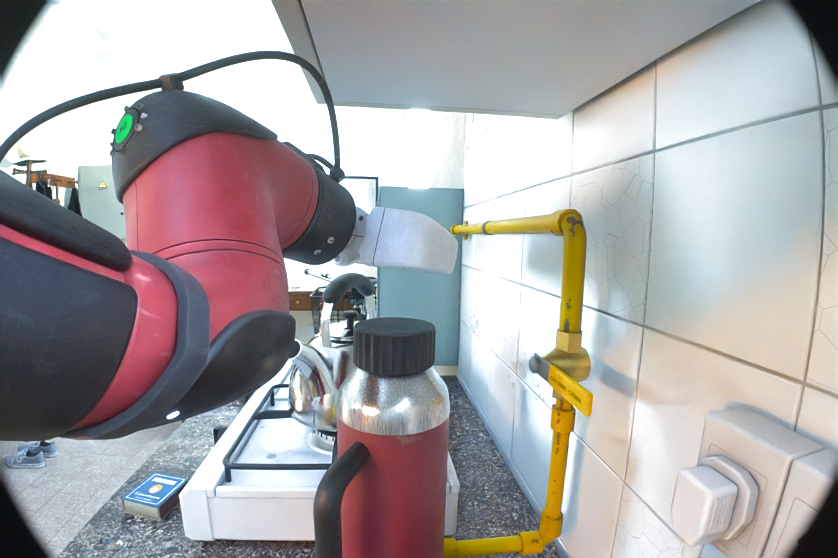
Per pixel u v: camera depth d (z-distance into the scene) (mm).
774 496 165
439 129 1474
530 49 299
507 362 695
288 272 3426
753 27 213
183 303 136
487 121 834
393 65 338
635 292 350
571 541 444
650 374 326
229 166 220
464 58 321
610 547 365
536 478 557
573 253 374
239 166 226
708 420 215
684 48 279
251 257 201
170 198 197
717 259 258
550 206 530
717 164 256
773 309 213
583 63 317
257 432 583
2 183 86
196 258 184
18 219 88
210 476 448
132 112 214
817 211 184
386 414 282
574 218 381
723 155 250
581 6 233
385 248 360
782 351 206
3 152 173
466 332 1008
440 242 370
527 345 605
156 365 128
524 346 617
